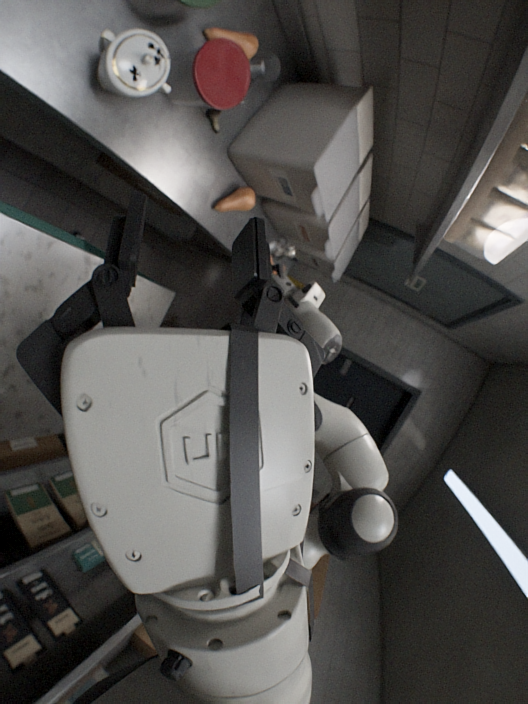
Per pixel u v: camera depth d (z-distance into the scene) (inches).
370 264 64.65
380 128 21.39
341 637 35.93
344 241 33.46
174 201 17.42
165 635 1.98
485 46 5.65
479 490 48.47
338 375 100.31
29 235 9.72
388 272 62.78
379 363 88.03
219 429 3.15
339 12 8.34
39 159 20.26
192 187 18.04
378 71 13.65
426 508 67.39
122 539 2.19
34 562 14.05
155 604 2.62
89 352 2.39
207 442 2.98
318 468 92.56
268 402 3.59
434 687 14.03
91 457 2.23
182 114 12.61
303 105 15.93
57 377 2.69
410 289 64.54
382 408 94.34
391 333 87.16
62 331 2.83
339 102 14.84
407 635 31.40
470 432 68.82
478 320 53.65
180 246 60.22
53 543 20.84
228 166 19.79
